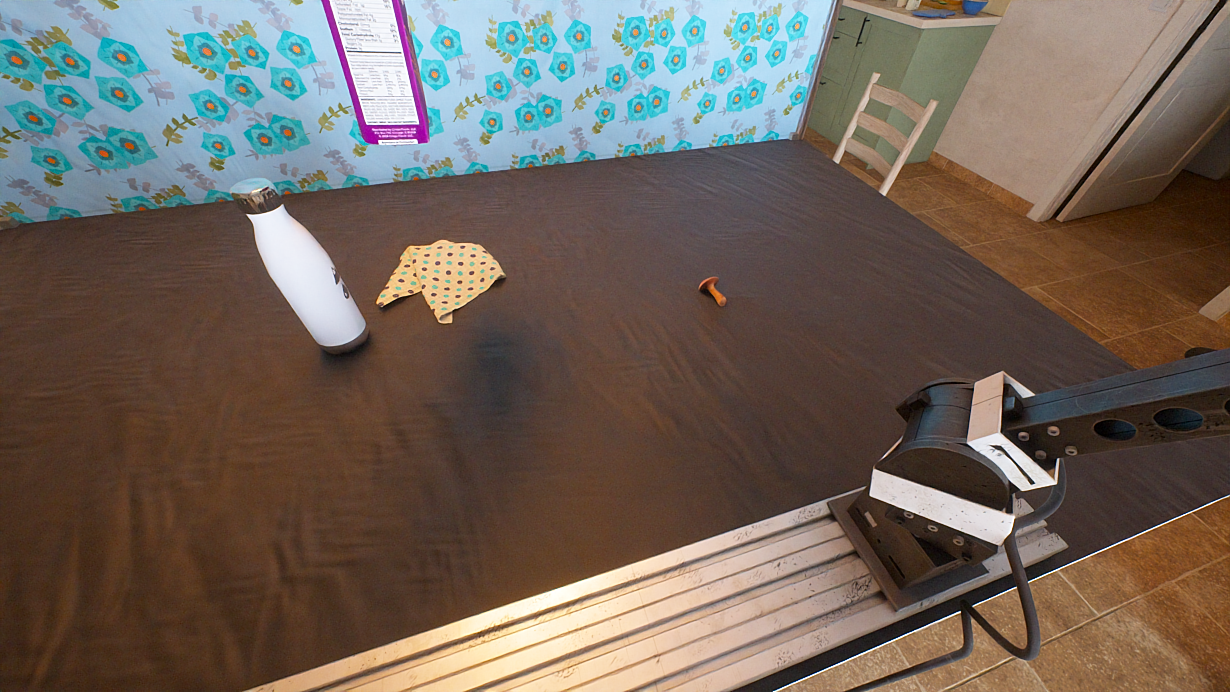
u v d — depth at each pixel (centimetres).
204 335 69.9
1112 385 27.8
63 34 75.0
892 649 120.1
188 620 43.2
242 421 59.1
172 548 47.8
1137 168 268.7
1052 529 51.4
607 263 85.7
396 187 105.0
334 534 49.2
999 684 115.3
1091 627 124.9
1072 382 67.2
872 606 41.9
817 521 48.0
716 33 105.8
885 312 77.5
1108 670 118.0
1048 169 271.1
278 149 95.3
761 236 93.7
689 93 113.6
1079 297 229.0
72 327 70.5
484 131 105.2
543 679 37.4
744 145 127.0
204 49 81.4
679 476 55.0
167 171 92.1
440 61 93.3
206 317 72.8
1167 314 221.1
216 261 83.3
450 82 96.4
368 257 85.3
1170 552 139.8
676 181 110.4
